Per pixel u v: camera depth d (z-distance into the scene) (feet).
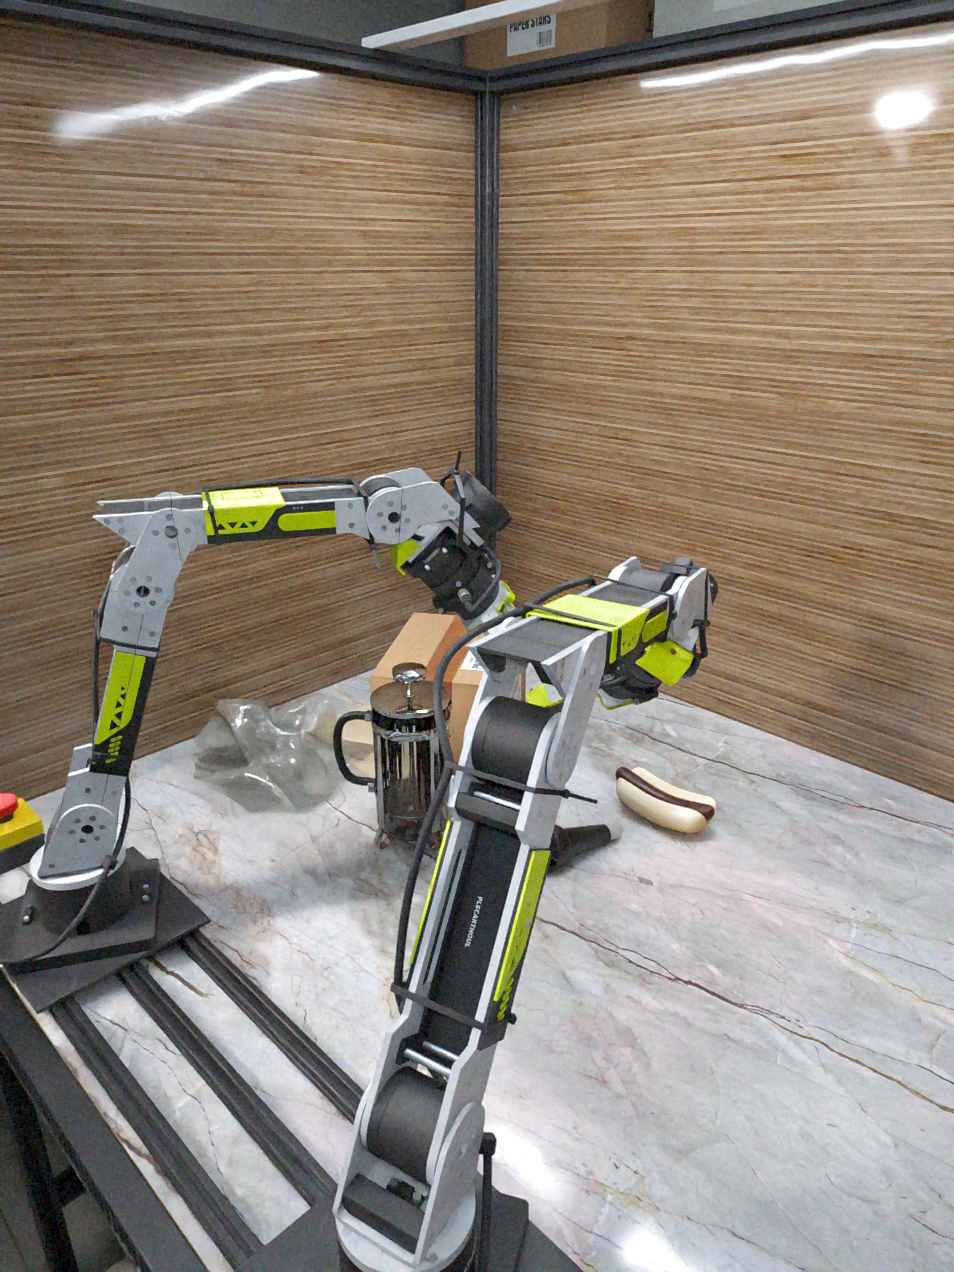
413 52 7.953
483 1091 1.986
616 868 3.618
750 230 3.988
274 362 4.344
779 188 3.849
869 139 3.550
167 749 4.505
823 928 3.292
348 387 4.689
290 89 4.023
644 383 4.595
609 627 2.095
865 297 3.722
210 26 3.617
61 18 3.246
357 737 4.589
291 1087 2.664
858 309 3.755
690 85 4.002
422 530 3.091
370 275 4.594
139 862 3.442
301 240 4.266
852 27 3.401
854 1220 2.292
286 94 4.017
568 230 4.669
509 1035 2.841
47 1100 2.636
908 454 3.771
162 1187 2.378
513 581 5.682
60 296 3.588
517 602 5.709
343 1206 1.931
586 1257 2.209
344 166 4.319
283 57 3.866
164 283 3.865
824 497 4.082
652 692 2.914
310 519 2.811
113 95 3.523
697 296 4.256
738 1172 2.413
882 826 3.882
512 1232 2.131
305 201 4.225
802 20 3.532
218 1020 2.899
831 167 3.678
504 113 4.754
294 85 4.031
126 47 3.508
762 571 4.410
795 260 3.884
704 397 4.375
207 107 3.789
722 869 3.611
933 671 3.946
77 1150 2.488
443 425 5.234
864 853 3.706
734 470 4.367
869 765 4.287
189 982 3.052
